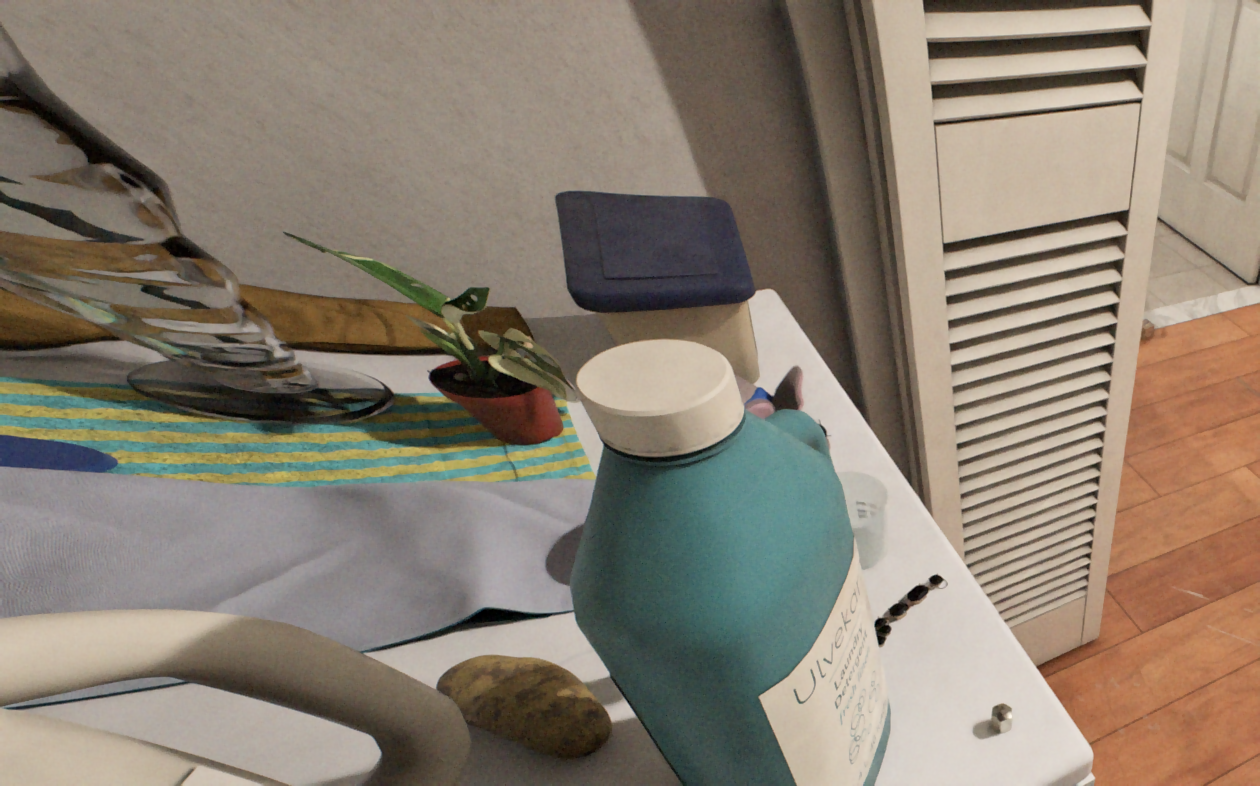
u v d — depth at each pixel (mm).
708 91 805
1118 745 1548
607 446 264
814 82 799
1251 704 1647
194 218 760
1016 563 1377
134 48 716
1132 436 2271
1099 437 1282
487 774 444
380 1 721
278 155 748
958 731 486
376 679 333
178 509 530
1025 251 959
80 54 716
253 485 570
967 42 792
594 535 272
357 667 327
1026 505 1292
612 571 271
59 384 611
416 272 802
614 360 264
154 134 736
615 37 762
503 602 506
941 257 899
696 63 790
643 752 458
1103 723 1580
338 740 456
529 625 514
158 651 292
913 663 519
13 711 276
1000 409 1107
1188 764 1533
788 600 297
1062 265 1007
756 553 283
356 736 458
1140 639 1742
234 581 513
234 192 755
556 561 546
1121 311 1112
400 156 760
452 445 617
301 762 448
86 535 516
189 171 747
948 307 959
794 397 608
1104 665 1682
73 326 639
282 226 769
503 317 728
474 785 440
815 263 961
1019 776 468
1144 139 949
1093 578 1542
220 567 517
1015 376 1095
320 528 541
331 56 728
